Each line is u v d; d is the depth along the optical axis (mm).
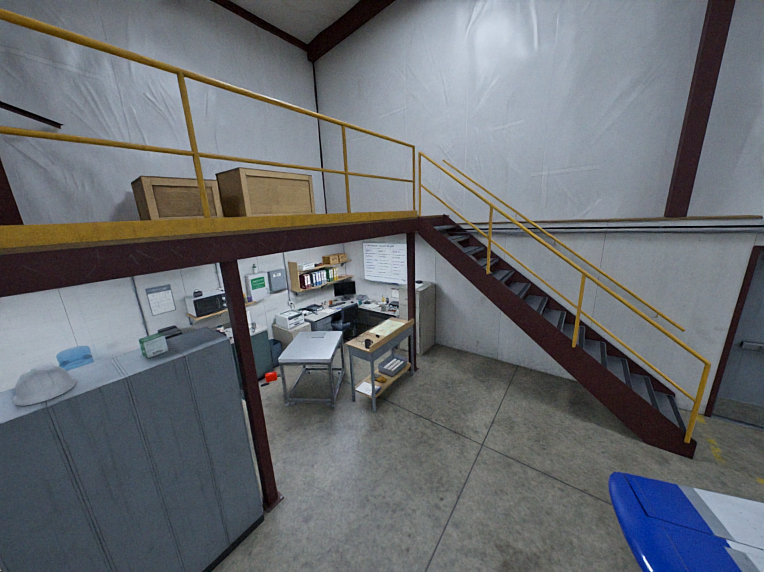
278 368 5016
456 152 4815
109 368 1692
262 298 5106
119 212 4023
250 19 5097
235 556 2225
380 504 2565
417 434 3352
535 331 3505
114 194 3956
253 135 5455
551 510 2437
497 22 4044
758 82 2808
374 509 2524
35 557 1382
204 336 2098
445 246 4011
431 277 5359
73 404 1428
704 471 2711
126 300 3568
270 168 5822
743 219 2891
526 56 3914
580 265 3846
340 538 2310
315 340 4290
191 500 1954
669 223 3228
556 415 3536
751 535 1120
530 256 4208
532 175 4196
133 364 1726
